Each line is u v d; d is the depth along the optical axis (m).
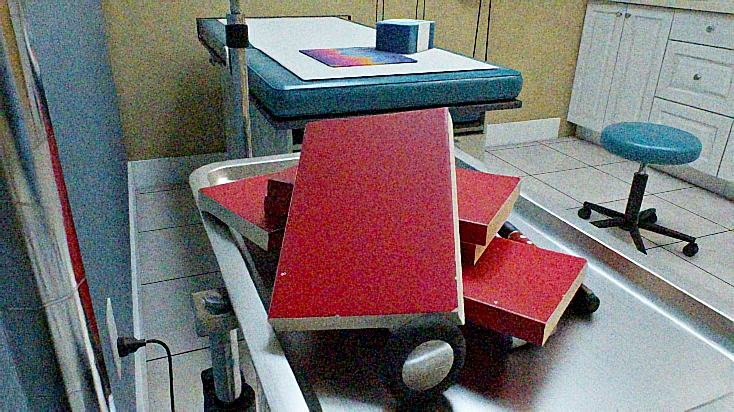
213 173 0.593
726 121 2.622
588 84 3.397
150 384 1.493
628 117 3.151
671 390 0.327
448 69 1.387
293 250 0.358
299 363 0.341
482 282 0.353
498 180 0.451
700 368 0.345
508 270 0.375
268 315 0.329
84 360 0.082
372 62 1.432
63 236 0.075
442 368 0.305
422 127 0.413
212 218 0.485
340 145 0.417
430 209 0.361
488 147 3.434
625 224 2.282
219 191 0.492
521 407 0.312
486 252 0.403
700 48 2.692
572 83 3.522
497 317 0.324
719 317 0.371
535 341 0.315
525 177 2.974
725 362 0.351
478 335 0.371
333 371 0.336
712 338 0.370
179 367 1.557
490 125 3.389
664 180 2.976
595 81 3.342
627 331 0.378
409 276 0.330
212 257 2.122
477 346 0.360
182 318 1.765
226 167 0.605
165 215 2.452
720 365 0.348
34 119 0.068
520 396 0.320
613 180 2.960
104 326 0.888
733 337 0.361
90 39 1.489
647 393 0.324
